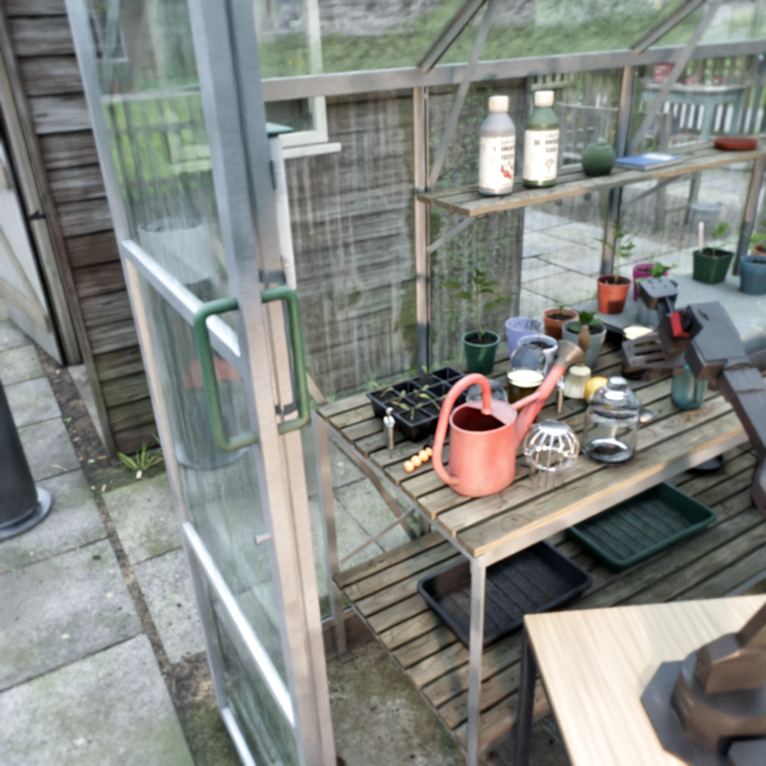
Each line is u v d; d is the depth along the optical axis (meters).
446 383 1.546
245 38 0.647
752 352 1.705
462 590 1.737
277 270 0.752
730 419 1.459
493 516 1.219
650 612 1.227
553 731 1.711
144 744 1.729
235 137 0.631
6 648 2.022
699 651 0.974
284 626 0.908
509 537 1.167
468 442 1.212
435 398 1.495
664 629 1.192
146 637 2.037
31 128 2.268
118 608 2.144
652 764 0.979
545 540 1.812
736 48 1.861
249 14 0.641
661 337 1.076
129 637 2.047
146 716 1.800
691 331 0.975
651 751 0.996
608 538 1.889
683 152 1.825
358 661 1.924
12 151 3.234
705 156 1.773
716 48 1.822
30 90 2.240
